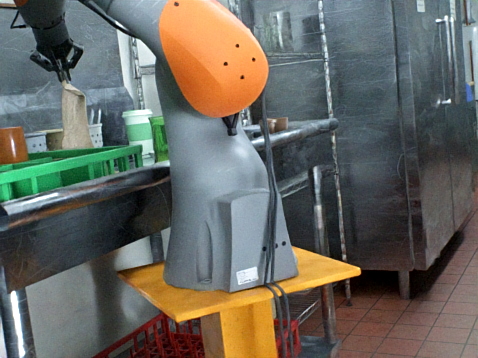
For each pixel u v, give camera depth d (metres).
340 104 3.028
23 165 1.387
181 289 1.093
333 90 3.033
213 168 1.085
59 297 2.046
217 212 1.067
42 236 0.963
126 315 2.330
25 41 1.963
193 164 1.100
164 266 1.163
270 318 1.166
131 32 1.059
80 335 2.121
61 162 1.179
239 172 1.087
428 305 2.961
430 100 3.170
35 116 1.945
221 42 1.011
